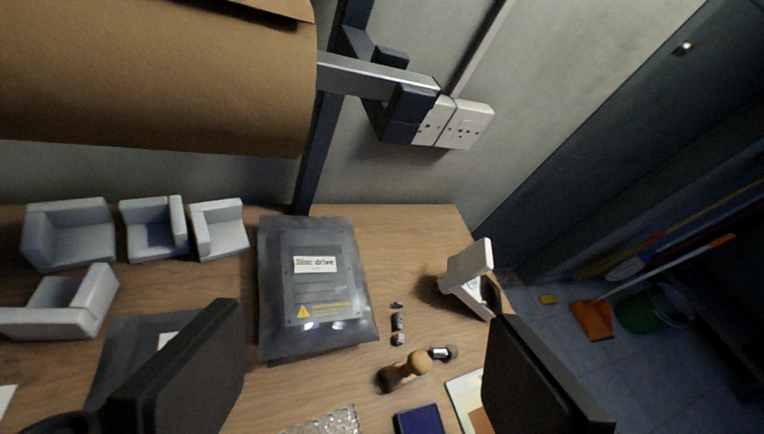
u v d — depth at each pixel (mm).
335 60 204
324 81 205
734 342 1868
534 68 493
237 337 86
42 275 363
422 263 585
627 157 1079
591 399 58
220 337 76
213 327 74
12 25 115
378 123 233
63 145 374
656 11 473
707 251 2349
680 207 1411
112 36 128
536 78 512
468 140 543
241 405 351
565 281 1933
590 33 470
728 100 965
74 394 309
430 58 425
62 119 139
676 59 736
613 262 1629
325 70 199
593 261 1803
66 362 322
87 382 318
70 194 431
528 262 1736
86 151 389
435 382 447
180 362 62
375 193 639
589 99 596
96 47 127
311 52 164
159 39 135
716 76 841
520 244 1490
